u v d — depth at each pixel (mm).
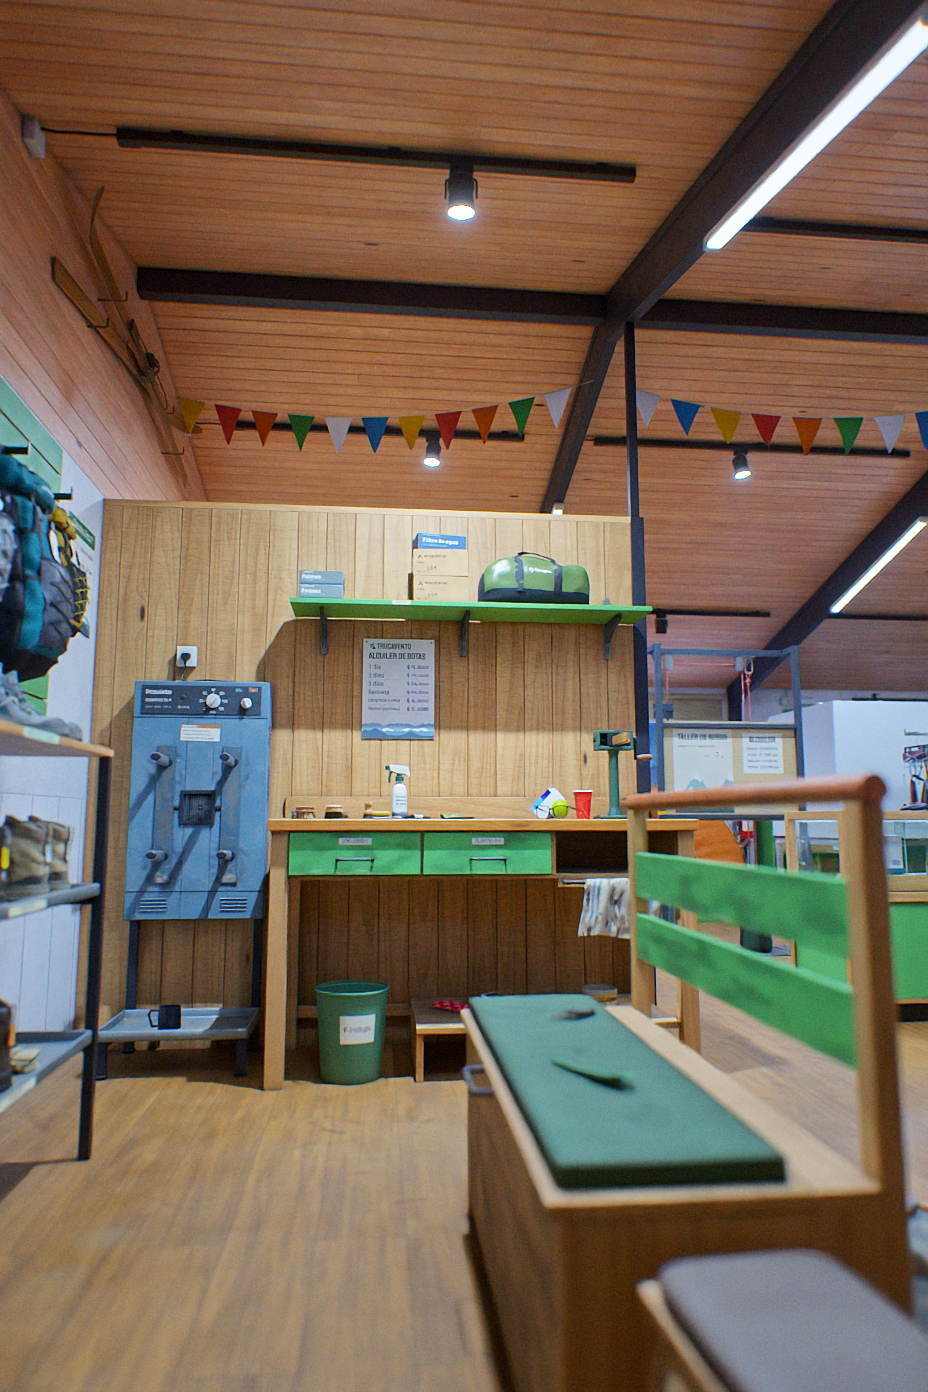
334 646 3680
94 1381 1392
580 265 3964
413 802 3609
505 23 2278
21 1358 1451
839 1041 1161
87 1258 1782
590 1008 1893
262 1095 2836
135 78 2573
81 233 3357
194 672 3609
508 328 4561
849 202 3259
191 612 3639
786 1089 2901
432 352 4700
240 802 3446
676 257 3323
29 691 2865
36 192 2918
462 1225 1928
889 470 5745
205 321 4468
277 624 3669
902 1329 795
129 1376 1405
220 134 2885
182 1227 1918
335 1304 1613
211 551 3681
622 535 3871
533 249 3792
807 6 2180
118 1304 1613
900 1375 728
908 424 5333
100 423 3615
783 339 4679
